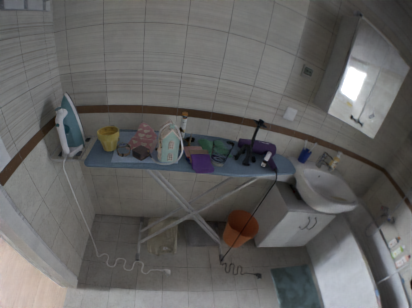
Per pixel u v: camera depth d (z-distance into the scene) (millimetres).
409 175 724
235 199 1516
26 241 692
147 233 1626
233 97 868
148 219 1726
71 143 816
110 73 784
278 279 1382
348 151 1005
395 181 907
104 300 1220
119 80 816
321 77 663
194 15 549
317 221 1198
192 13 542
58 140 911
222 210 1637
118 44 666
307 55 592
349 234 1066
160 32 625
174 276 1388
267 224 1372
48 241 894
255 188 1404
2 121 473
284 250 1588
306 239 1423
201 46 671
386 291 846
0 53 337
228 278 1396
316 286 1333
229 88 830
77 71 757
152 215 1717
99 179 1374
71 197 1169
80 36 610
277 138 1037
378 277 992
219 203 1563
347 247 1079
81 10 500
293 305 1225
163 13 548
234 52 676
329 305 1140
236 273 1426
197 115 970
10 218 584
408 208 751
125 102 916
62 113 672
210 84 824
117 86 842
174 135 698
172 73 790
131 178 1365
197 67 758
